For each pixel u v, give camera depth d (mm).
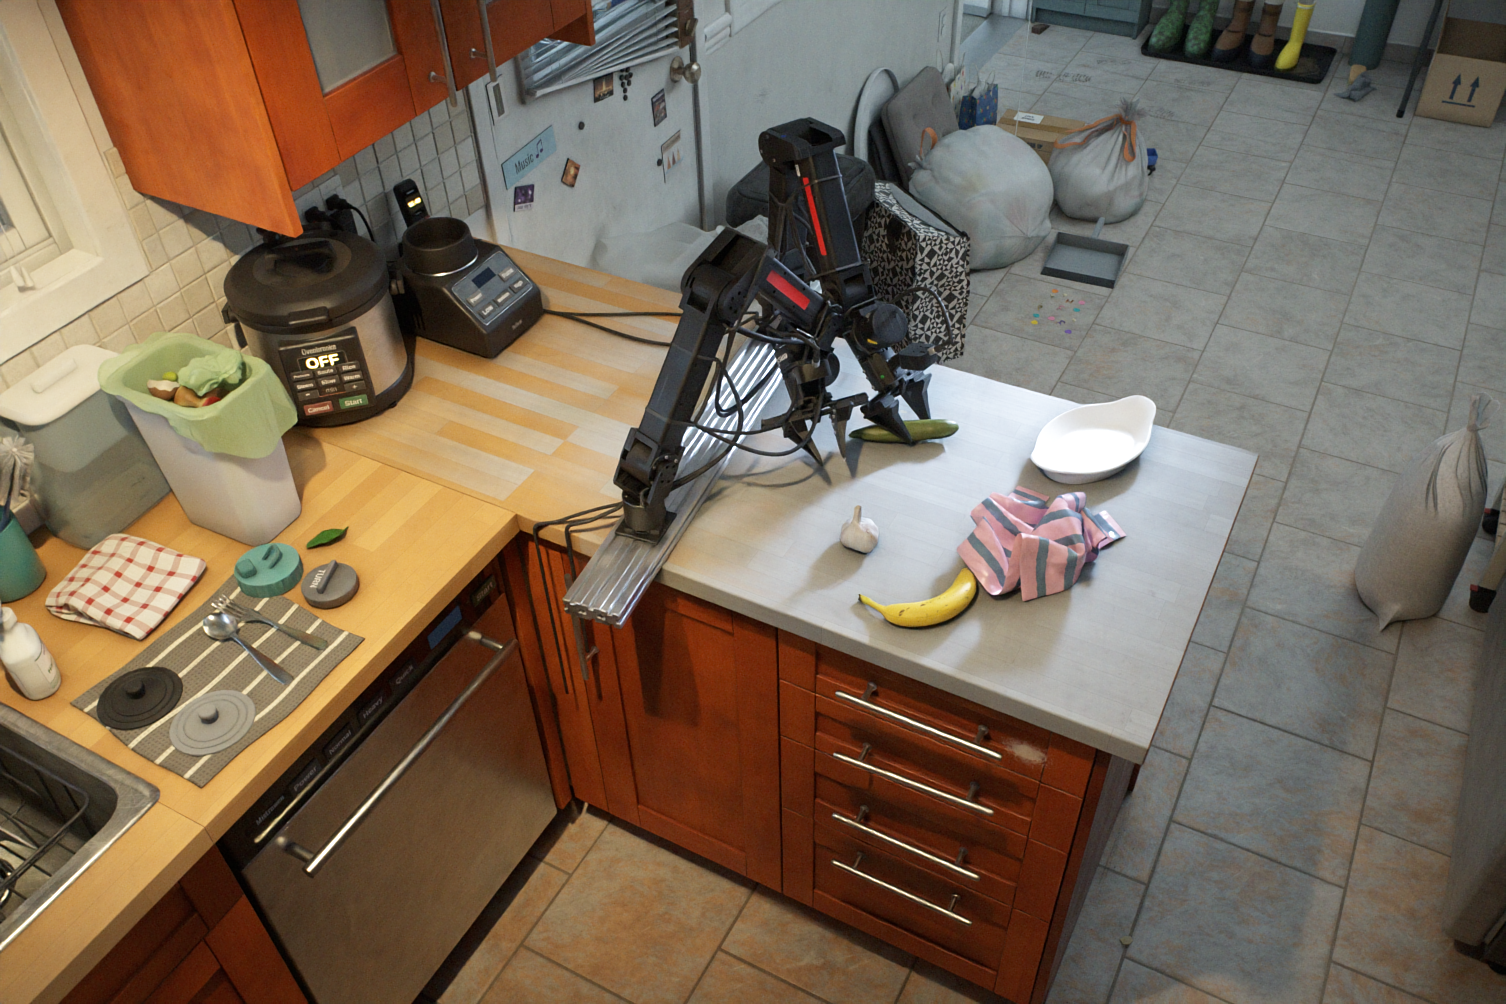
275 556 1800
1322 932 2356
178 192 1837
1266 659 2854
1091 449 1985
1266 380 3632
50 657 1676
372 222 2363
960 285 3582
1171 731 2711
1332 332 3801
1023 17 5684
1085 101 5042
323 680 1683
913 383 2015
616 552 1809
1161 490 1919
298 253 1967
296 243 2046
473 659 2018
